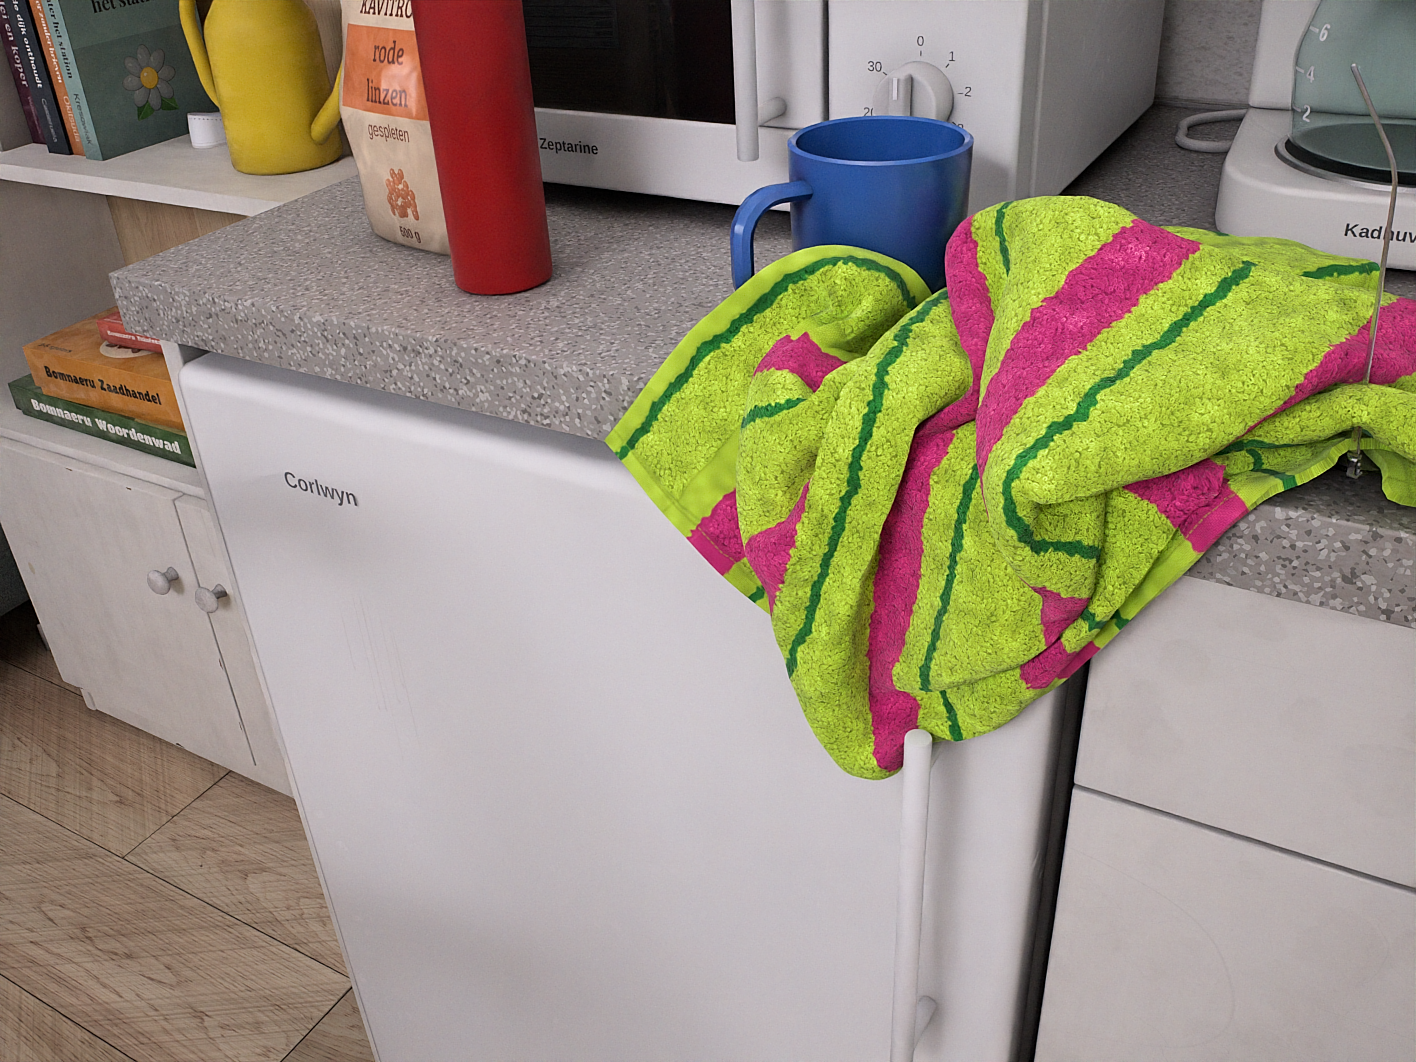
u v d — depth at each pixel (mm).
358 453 713
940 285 562
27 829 1636
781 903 716
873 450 508
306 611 818
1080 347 463
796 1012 759
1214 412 440
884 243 543
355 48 717
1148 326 466
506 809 811
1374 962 556
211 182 1215
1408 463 463
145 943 1464
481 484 673
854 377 515
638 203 813
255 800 1665
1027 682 521
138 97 1331
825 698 556
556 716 737
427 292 694
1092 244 474
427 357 647
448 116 635
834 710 560
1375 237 635
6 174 1336
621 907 799
